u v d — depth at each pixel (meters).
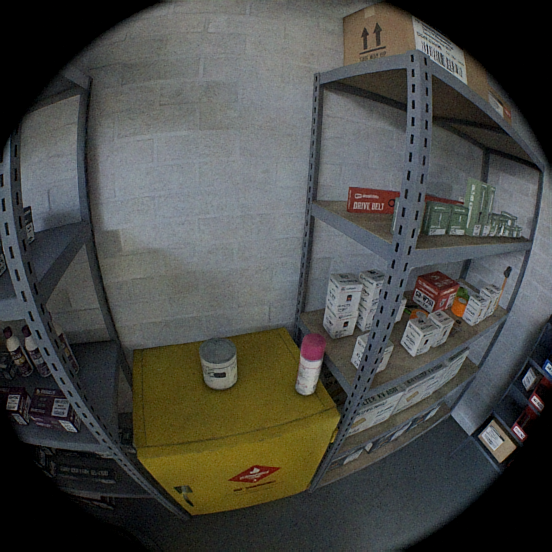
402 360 0.849
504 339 1.188
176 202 0.753
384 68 0.422
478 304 0.970
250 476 0.764
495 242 0.709
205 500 0.801
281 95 0.698
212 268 0.895
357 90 0.744
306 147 0.807
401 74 0.482
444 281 1.114
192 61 0.558
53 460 0.653
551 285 0.832
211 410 0.724
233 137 0.720
